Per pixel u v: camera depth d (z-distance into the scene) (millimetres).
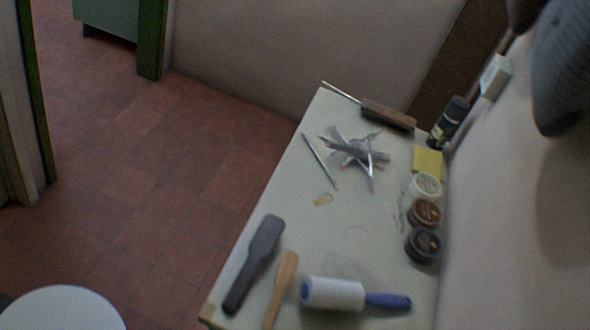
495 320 574
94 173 1854
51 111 2039
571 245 474
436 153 1121
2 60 1189
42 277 1466
